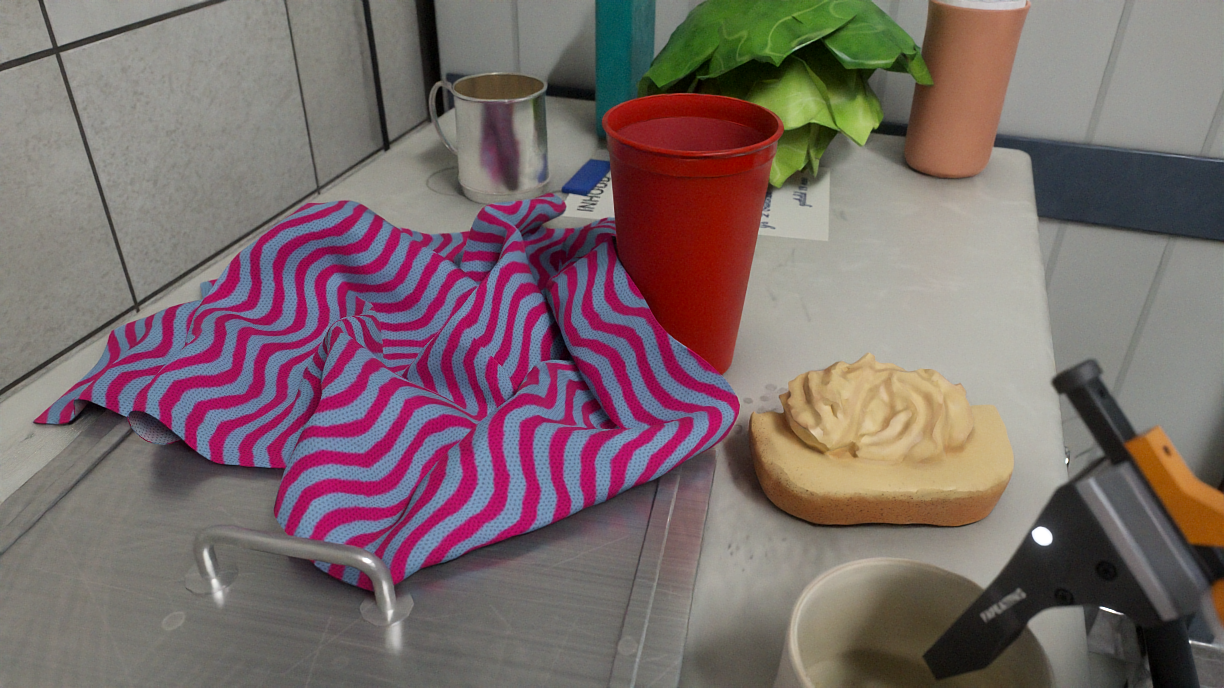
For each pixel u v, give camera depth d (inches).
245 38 31.14
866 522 16.74
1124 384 39.30
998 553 16.48
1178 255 35.91
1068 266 37.52
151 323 21.38
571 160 32.51
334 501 15.95
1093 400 9.72
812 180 30.93
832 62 27.39
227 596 15.06
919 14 34.54
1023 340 22.56
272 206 34.08
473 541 15.61
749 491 17.83
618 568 15.64
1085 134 34.78
